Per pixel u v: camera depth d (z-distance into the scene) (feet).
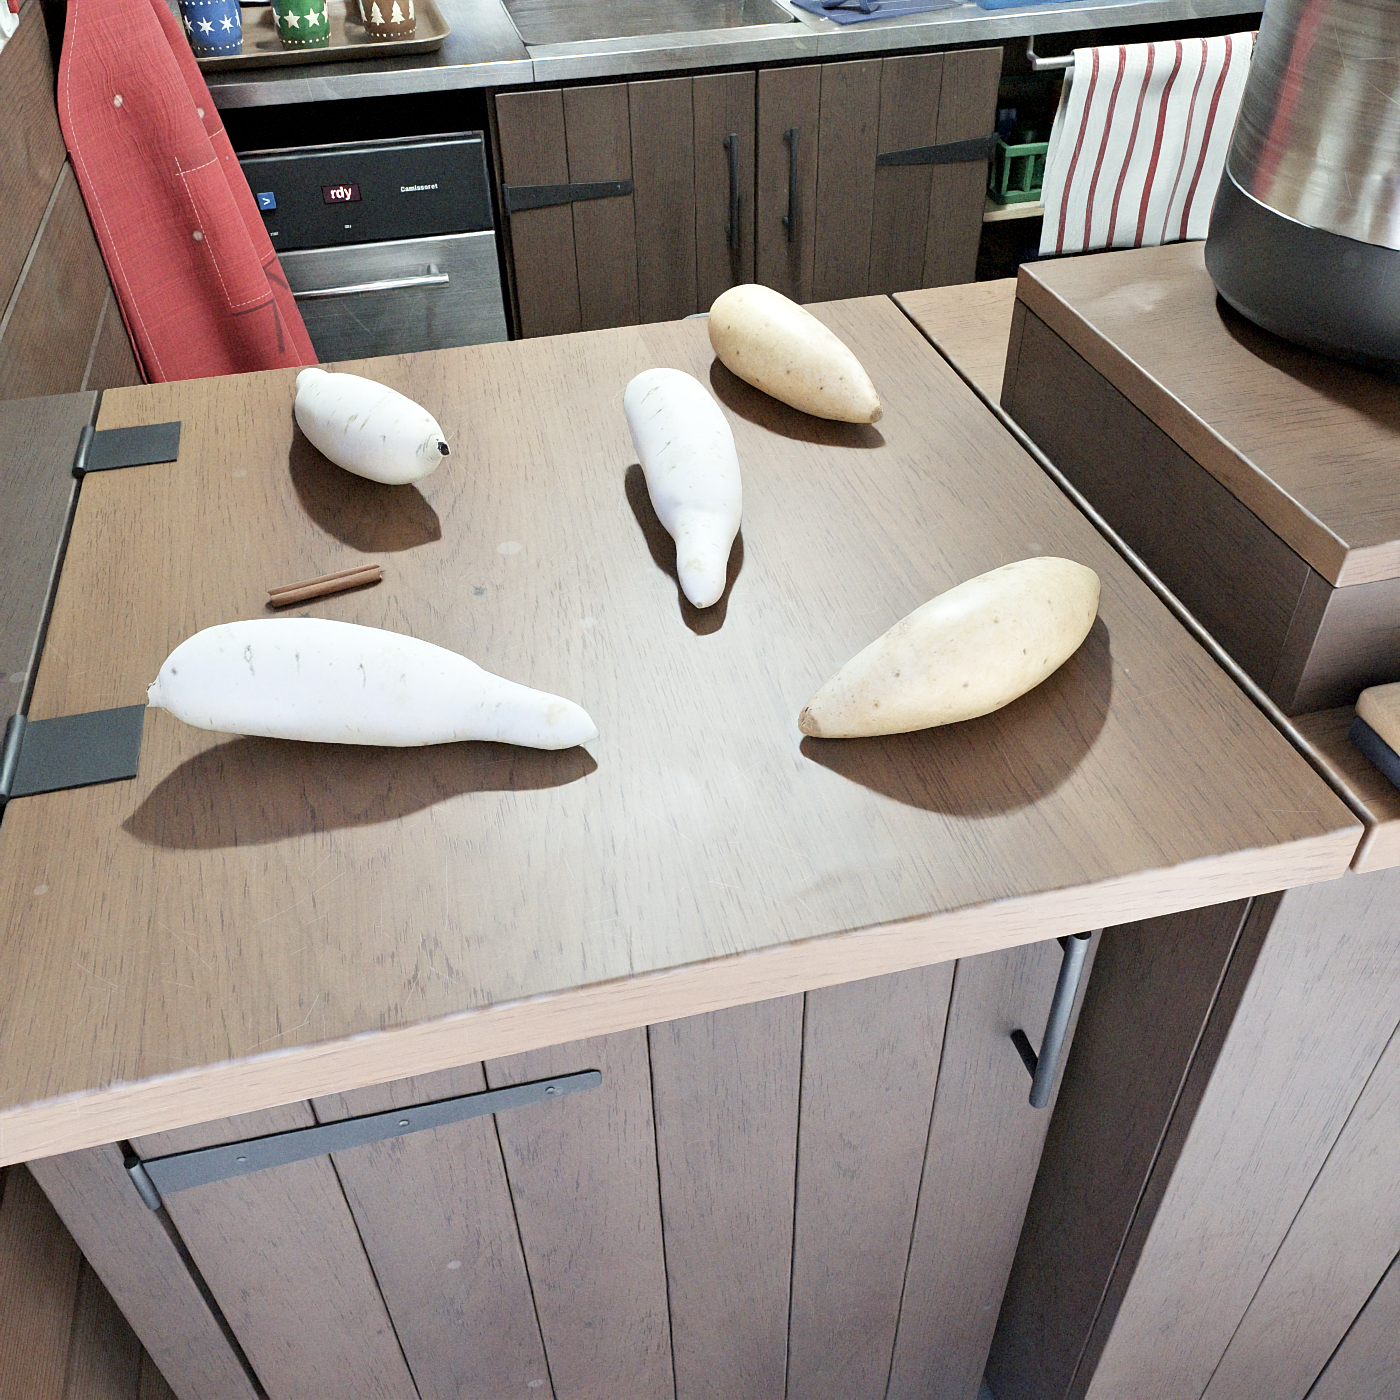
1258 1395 3.811
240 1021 1.709
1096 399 2.541
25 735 2.154
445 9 6.782
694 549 2.370
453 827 1.973
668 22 7.306
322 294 6.301
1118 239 7.067
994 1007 2.718
